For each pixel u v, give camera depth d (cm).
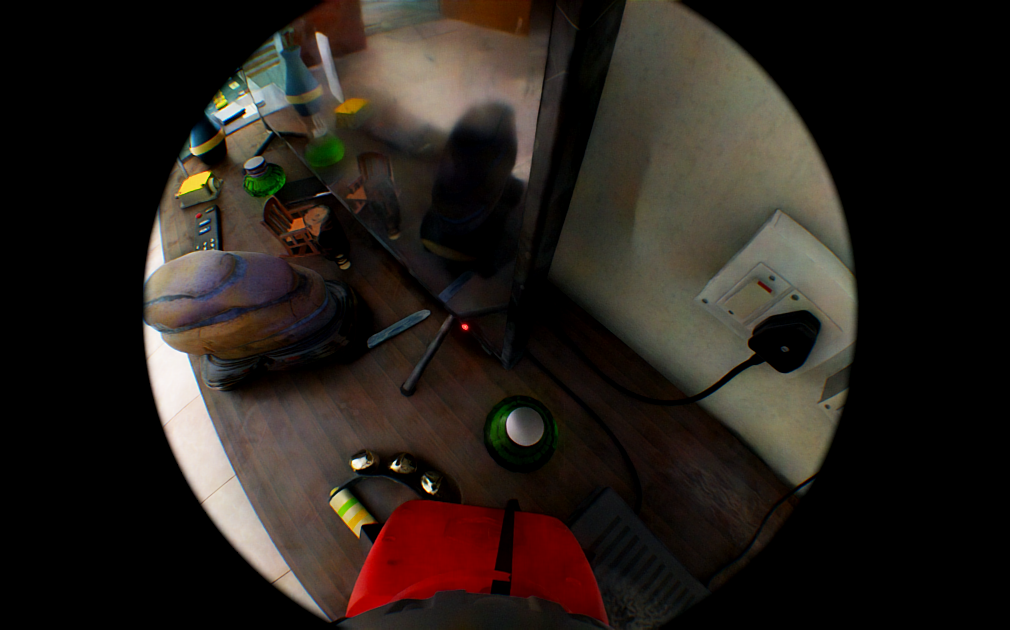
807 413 26.4
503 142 12.7
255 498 28.6
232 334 27.3
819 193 17.0
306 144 38.5
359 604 8.2
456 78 12.3
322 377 36.1
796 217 19.2
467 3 9.5
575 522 26.7
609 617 22.4
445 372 37.4
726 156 20.7
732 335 29.1
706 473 32.7
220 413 32.7
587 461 33.1
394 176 23.2
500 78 10.7
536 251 16.1
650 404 36.7
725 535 29.1
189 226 47.7
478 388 36.6
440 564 10.4
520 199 14.1
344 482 28.2
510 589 8.3
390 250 37.6
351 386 35.8
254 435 31.9
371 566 10.0
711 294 25.0
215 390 34.0
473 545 12.3
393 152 20.9
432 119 15.3
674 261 29.6
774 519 29.6
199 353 27.7
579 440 34.2
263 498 28.7
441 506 16.7
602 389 37.4
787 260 18.7
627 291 36.8
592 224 34.6
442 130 15.3
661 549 25.5
